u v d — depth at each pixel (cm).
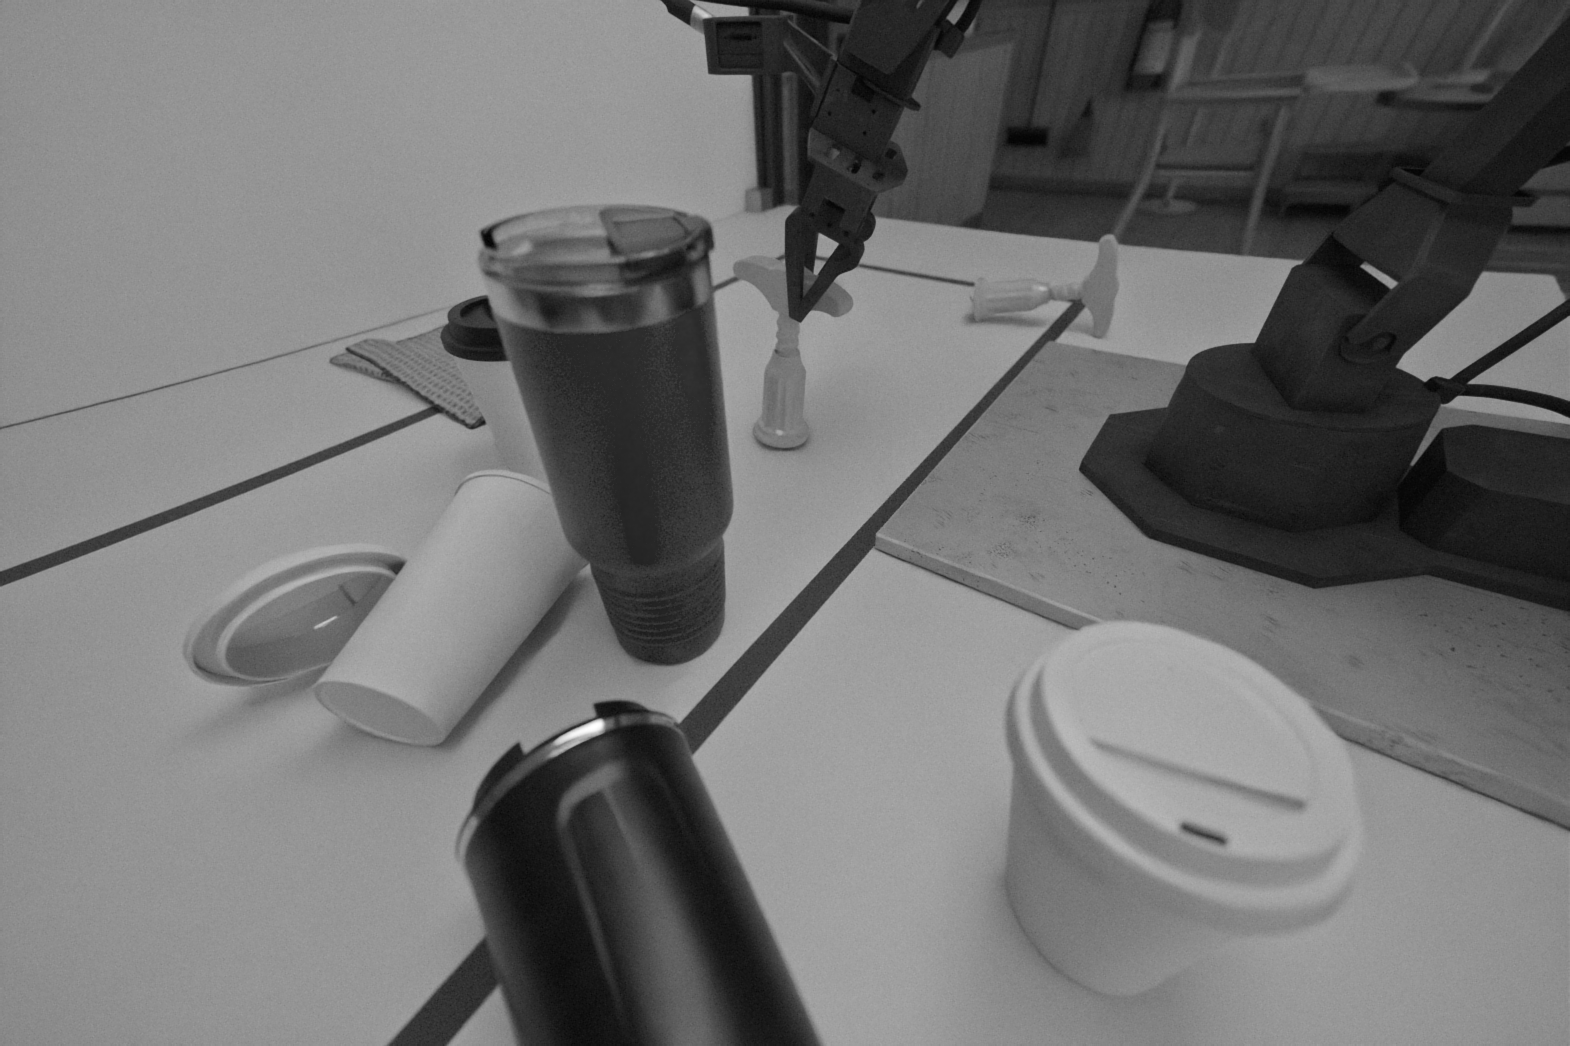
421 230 80.2
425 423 61.0
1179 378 62.1
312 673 38.0
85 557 46.6
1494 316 73.6
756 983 19.7
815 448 56.5
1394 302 35.7
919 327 78.2
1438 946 27.0
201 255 65.9
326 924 27.9
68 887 29.8
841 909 27.4
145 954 27.6
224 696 37.0
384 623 31.9
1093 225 384.4
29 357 60.2
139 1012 26.2
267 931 27.8
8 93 55.8
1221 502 43.8
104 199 60.6
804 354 72.7
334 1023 25.4
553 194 92.6
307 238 71.7
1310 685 34.3
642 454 27.3
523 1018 20.0
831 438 57.8
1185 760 19.0
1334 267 42.8
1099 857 18.5
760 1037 18.7
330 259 73.8
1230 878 17.3
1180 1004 25.2
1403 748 32.3
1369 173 360.2
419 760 33.3
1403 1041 24.8
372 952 27.0
